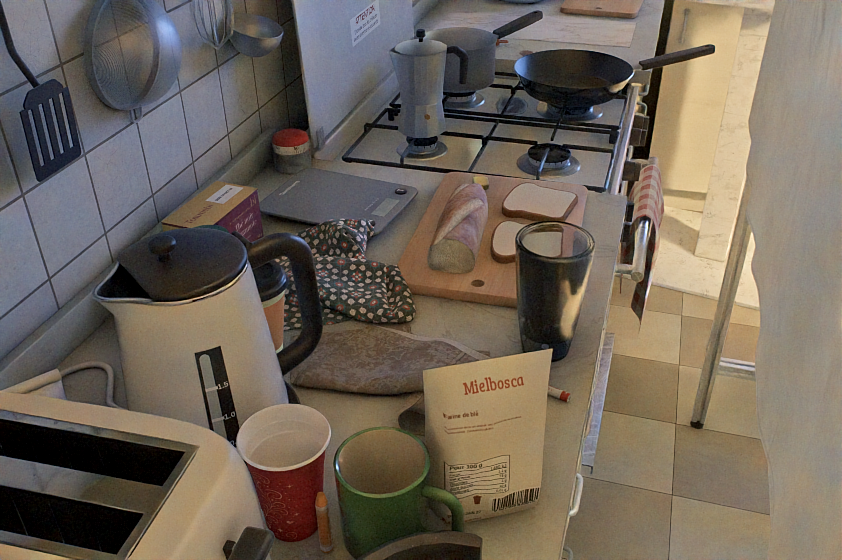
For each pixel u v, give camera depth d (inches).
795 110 41.44
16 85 33.13
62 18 35.07
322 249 44.75
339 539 28.89
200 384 28.33
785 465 31.64
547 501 30.22
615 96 63.53
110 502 20.71
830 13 37.25
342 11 57.60
